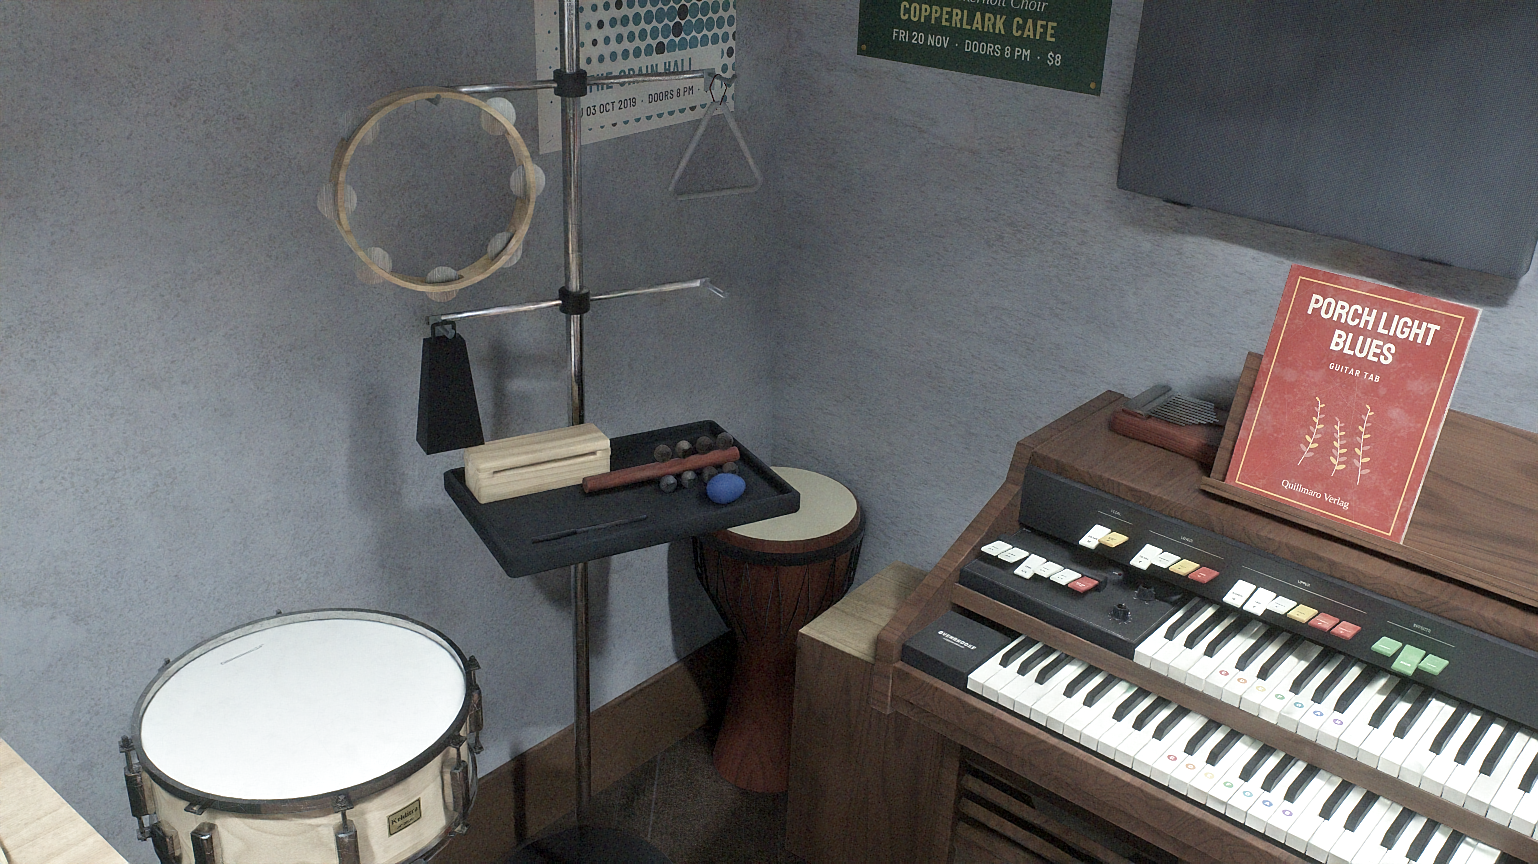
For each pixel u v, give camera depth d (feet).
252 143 5.700
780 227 8.496
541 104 6.777
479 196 6.671
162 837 4.928
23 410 5.325
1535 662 5.230
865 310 8.268
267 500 6.291
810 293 8.512
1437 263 5.930
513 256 6.024
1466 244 5.823
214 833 4.805
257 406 6.100
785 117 8.211
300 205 5.956
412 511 6.963
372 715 5.233
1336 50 5.926
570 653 8.233
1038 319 7.500
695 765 9.091
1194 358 6.970
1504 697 5.347
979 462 8.051
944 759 7.033
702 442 6.411
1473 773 5.142
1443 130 5.746
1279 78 6.117
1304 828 5.138
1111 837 6.555
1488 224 5.743
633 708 8.815
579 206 6.224
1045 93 7.071
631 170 7.386
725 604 8.277
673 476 6.515
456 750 5.126
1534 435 5.389
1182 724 5.678
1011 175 7.343
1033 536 6.601
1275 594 5.838
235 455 6.093
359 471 6.634
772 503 6.222
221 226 5.710
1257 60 6.156
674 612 8.889
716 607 8.508
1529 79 5.488
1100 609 6.041
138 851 6.348
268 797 4.802
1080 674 5.903
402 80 6.148
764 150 8.159
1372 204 6.020
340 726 5.166
